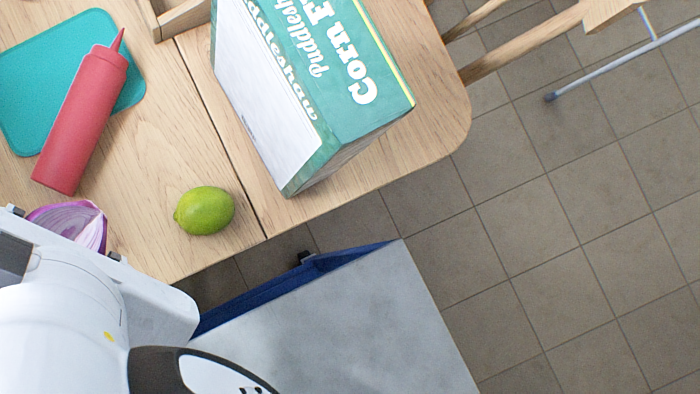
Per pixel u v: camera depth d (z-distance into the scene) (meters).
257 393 0.262
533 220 1.448
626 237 1.448
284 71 0.442
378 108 0.415
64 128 0.648
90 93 0.649
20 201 0.701
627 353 1.438
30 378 0.195
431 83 0.710
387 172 0.705
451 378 0.745
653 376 1.436
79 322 0.253
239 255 1.441
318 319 0.747
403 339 0.747
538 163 1.453
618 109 1.459
